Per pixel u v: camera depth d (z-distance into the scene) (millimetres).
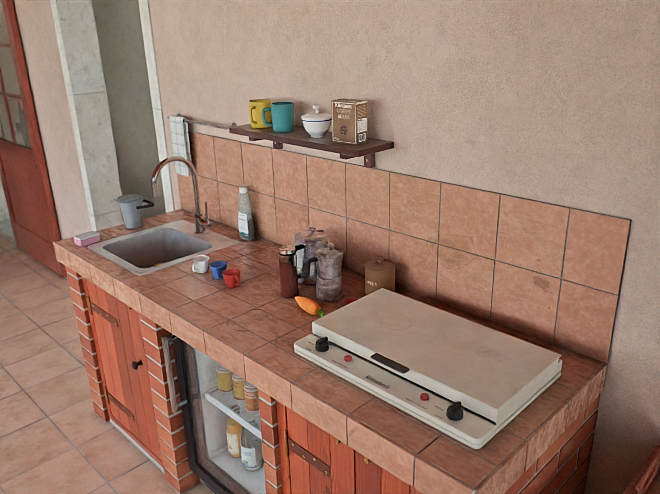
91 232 2573
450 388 1391
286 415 1689
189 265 2292
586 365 1577
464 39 1628
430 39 1704
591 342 1595
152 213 4568
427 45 1717
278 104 2133
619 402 1595
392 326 1668
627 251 1470
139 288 2107
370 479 1483
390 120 1889
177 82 2710
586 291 1565
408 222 1940
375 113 1925
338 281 1956
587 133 1461
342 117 1869
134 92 4237
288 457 1741
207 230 2654
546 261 1624
